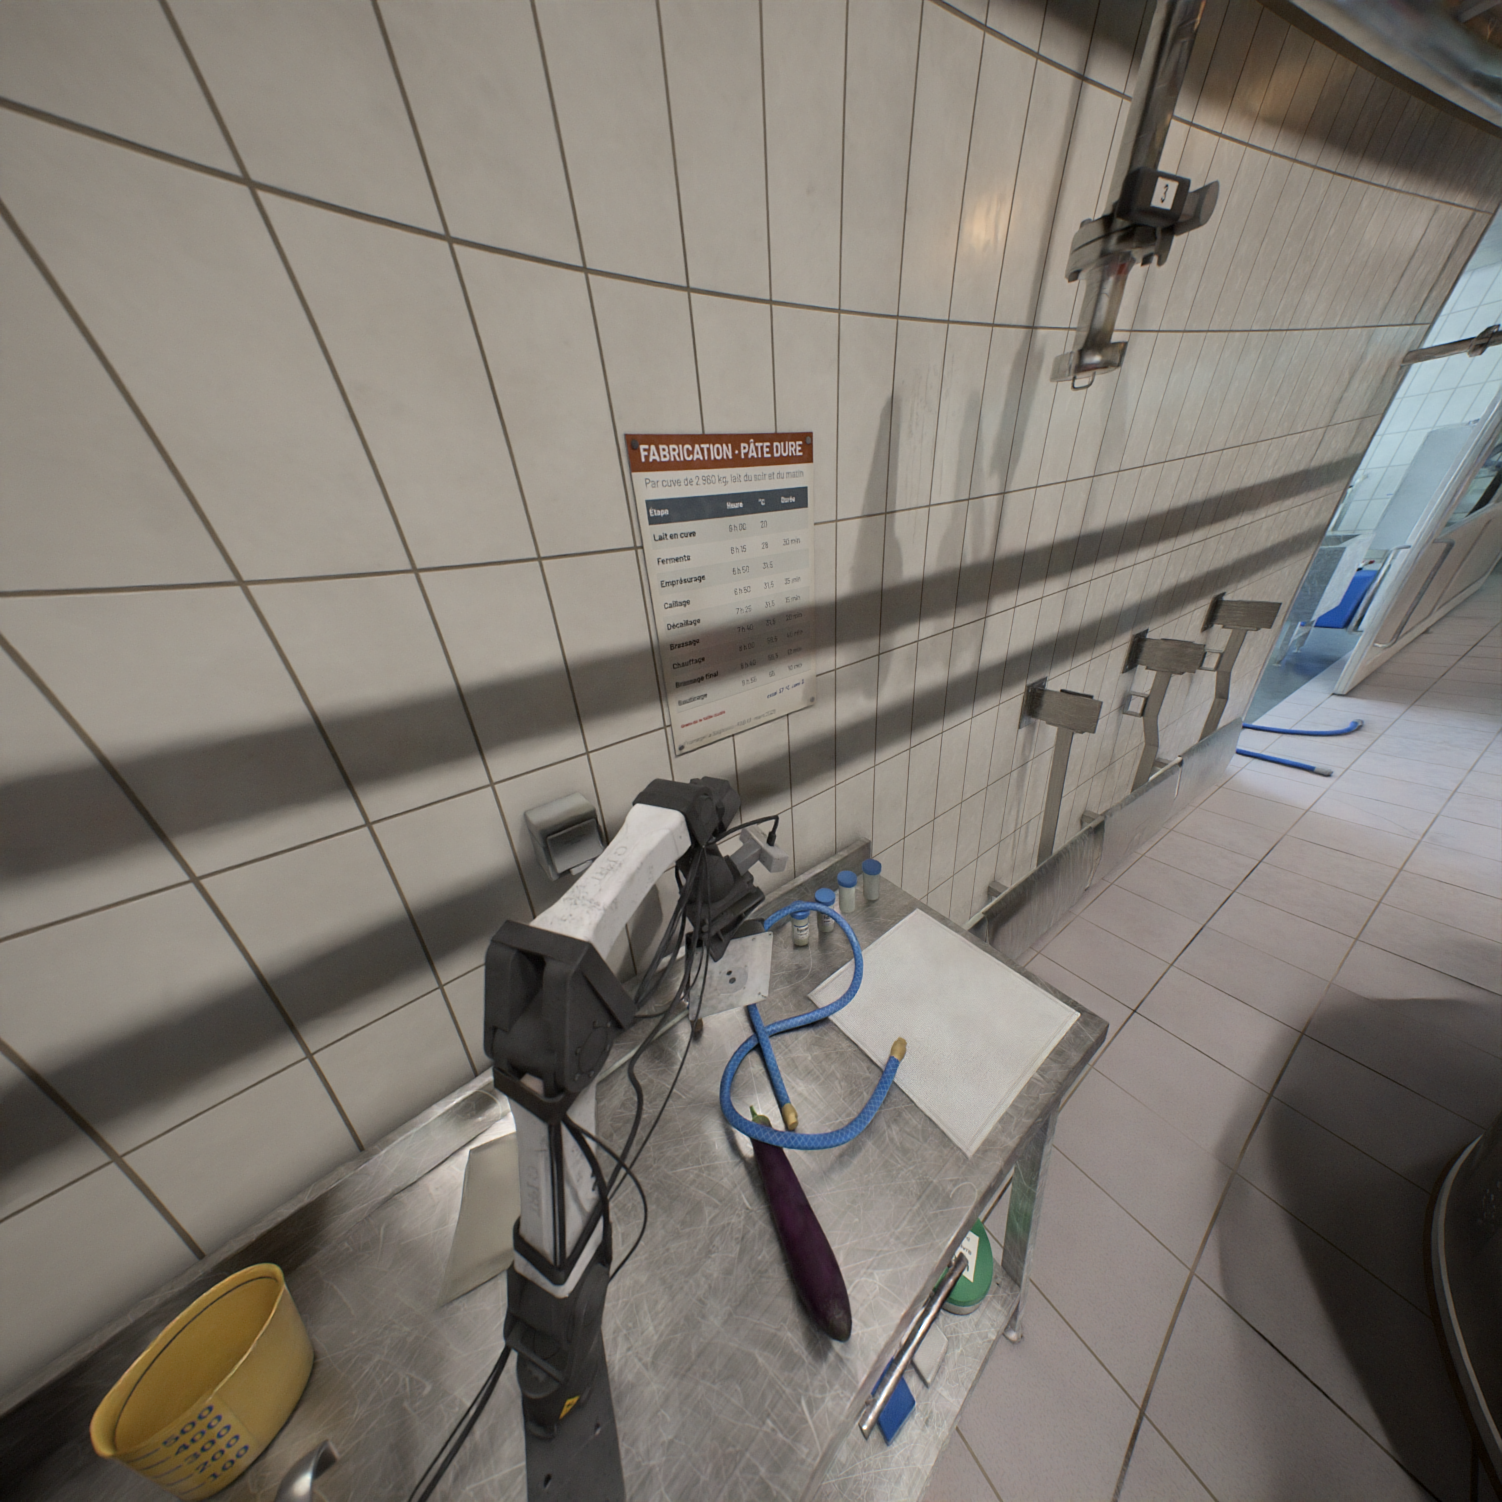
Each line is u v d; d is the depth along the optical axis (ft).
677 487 2.307
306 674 1.792
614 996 1.608
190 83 1.439
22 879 1.635
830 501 2.848
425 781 2.083
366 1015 2.246
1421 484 16.015
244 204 1.504
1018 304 3.250
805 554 2.841
